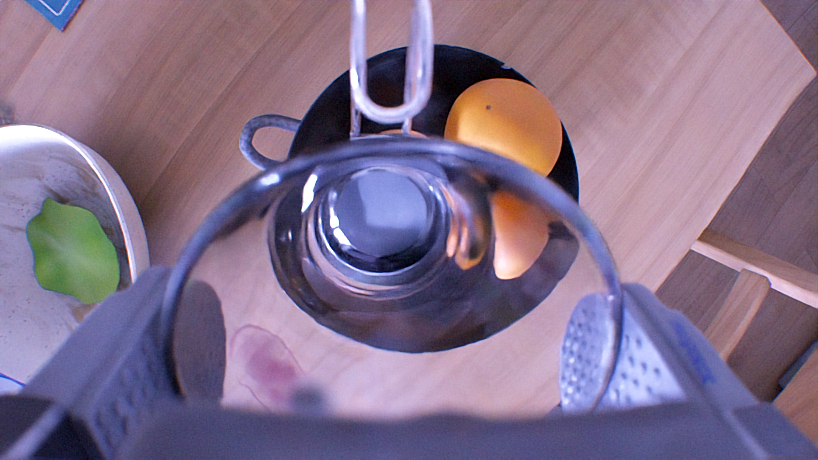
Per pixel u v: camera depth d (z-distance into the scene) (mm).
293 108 327
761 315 1158
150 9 311
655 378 65
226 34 317
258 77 323
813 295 334
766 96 327
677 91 327
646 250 347
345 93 282
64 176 312
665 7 316
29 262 322
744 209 1105
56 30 310
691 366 62
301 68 322
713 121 331
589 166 336
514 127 232
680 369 62
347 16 317
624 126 331
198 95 324
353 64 74
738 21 316
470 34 320
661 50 322
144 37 315
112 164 330
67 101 320
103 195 318
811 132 1070
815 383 306
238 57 320
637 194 340
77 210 302
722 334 417
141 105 323
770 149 1078
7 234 310
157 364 67
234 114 327
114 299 70
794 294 362
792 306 1157
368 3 316
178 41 316
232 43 318
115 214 322
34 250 316
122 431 54
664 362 64
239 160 332
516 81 249
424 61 75
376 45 321
